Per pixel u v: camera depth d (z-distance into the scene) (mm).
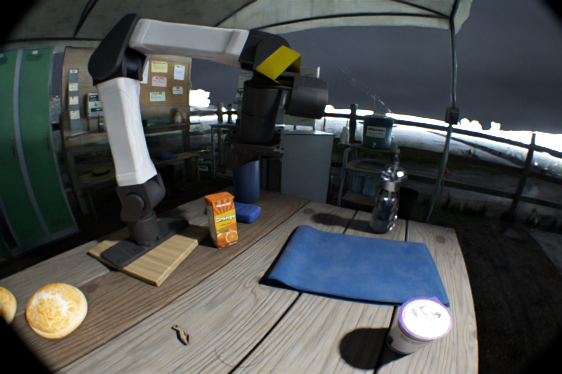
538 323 450
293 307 262
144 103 1917
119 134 269
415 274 312
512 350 389
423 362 147
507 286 849
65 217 1148
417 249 385
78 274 238
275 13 1615
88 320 161
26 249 794
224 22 1898
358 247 406
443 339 174
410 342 154
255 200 615
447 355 146
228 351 180
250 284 305
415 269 326
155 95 2000
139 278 273
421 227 489
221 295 275
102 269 271
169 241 375
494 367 349
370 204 1994
